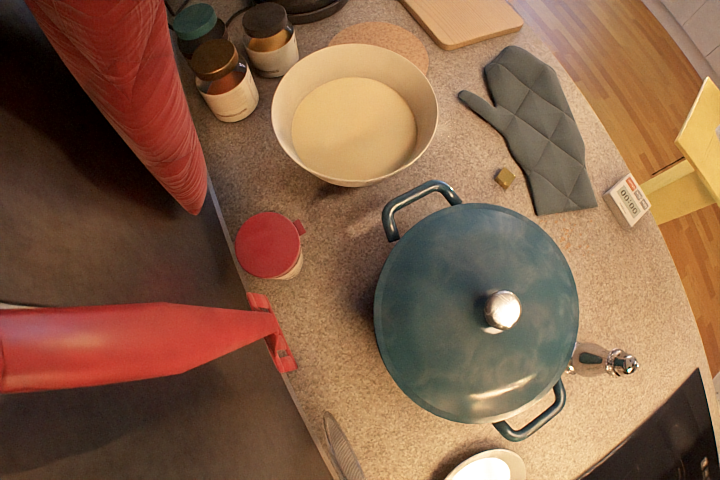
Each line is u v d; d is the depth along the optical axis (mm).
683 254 1427
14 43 101
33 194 106
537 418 313
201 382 198
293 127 419
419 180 460
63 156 136
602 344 422
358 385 399
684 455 377
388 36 503
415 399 302
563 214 461
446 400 298
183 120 192
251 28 393
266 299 316
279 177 452
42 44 127
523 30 539
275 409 311
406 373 304
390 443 385
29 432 65
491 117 475
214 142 460
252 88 435
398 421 392
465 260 319
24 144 105
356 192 452
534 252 327
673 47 1804
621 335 425
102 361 62
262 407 281
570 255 448
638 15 1844
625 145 1543
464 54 514
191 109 470
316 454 358
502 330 302
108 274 148
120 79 133
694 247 1441
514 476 370
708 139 514
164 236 239
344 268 430
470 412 298
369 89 437
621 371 306
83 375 55
